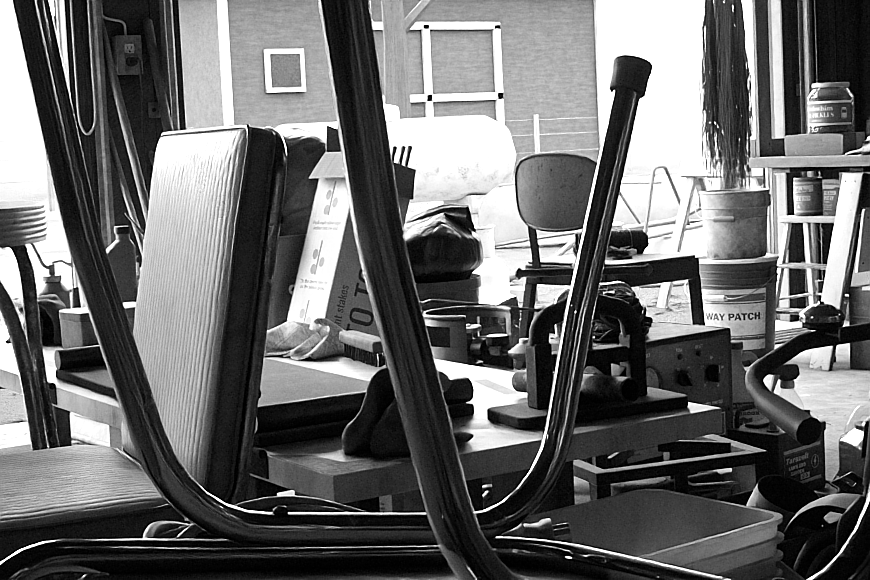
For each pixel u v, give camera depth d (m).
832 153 5.379
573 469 2.548
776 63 6.560
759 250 5.472
